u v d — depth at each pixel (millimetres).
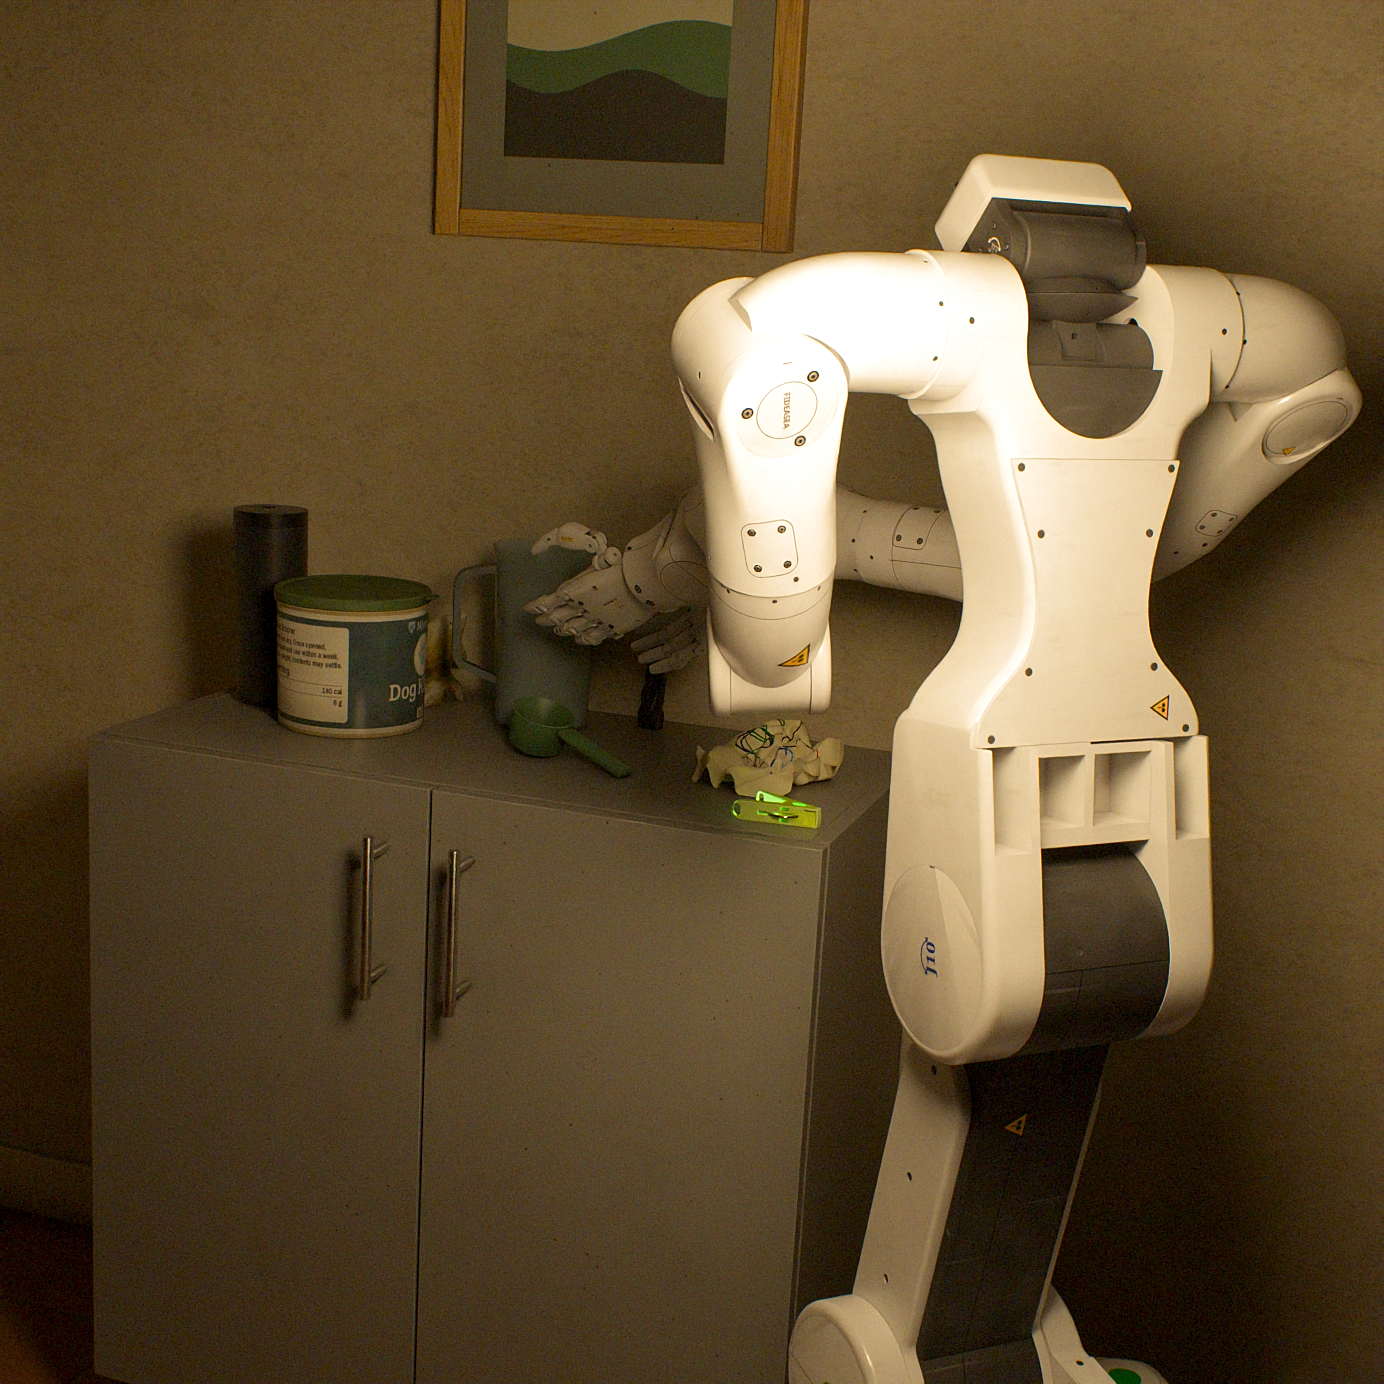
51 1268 2583
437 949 1951
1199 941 1426
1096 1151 2191
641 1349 1955
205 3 2308
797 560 1366
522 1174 1965
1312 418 1509
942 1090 1478
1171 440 1405
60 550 2519
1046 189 1404
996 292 1336
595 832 1868
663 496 2225
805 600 1393
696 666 2249
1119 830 1420
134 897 2066
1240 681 2044
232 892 2023
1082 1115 1501
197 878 2034
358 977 1989
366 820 1952
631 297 2195
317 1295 2079
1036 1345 1591
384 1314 2054
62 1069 2672
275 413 2376
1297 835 2053
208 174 2348
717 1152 1886
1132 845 1450
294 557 2181
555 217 2181
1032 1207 1523
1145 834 1430
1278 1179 2126
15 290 2471
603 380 2224
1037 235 1370
